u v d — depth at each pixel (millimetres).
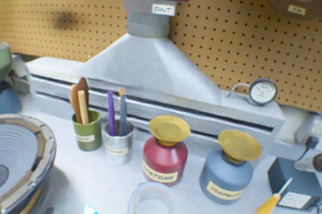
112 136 470
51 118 642
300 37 401
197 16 452
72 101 452
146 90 473
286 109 529
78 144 515
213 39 468
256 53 453
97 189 424
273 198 359
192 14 453
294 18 326
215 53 485
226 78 509
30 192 259
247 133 450
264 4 393
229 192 384
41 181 282
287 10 324
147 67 436
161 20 391
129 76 462
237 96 484
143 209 393
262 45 439
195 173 493
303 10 313
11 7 592
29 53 675
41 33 612
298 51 418
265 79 399
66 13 548
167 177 417
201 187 443
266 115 412
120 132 493
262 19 410
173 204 362
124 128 448
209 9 436
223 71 502
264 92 418
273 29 413
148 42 406
